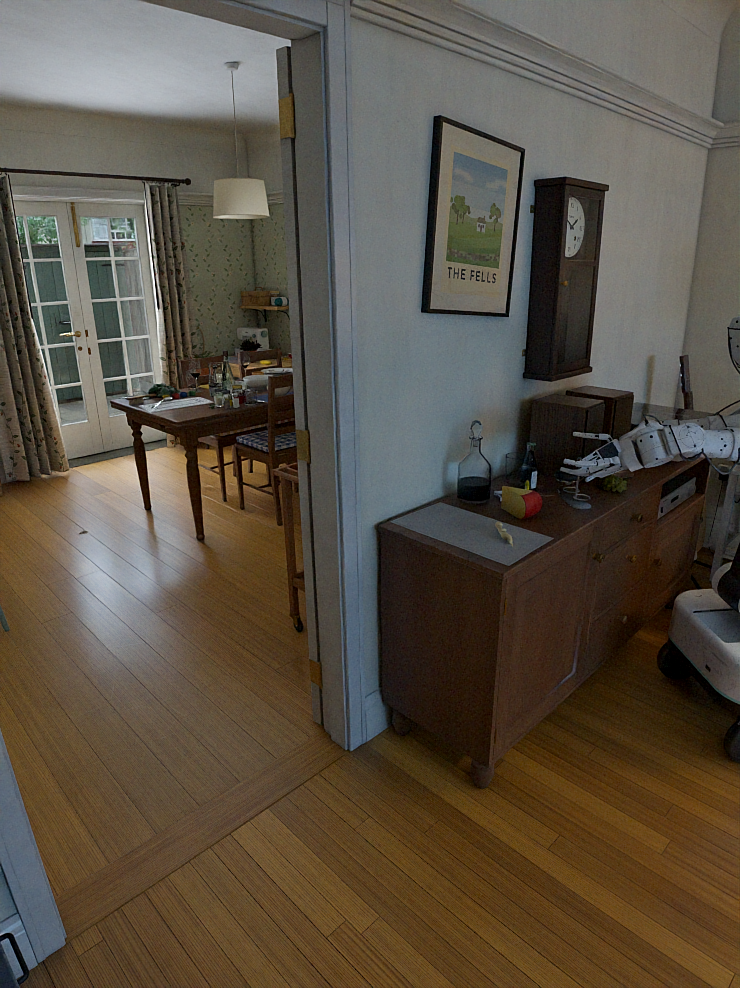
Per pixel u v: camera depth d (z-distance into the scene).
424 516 1.900
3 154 4.209
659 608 2.569
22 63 3.260
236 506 4.179
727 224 2.980
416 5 1.457
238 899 1.540
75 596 3.039
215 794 1.867
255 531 3.775
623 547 2.105
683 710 2.181
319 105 1.402
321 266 1.535
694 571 3.182
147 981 1.346
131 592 3.074
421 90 1.588
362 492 1.796
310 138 1.450
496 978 1.347
